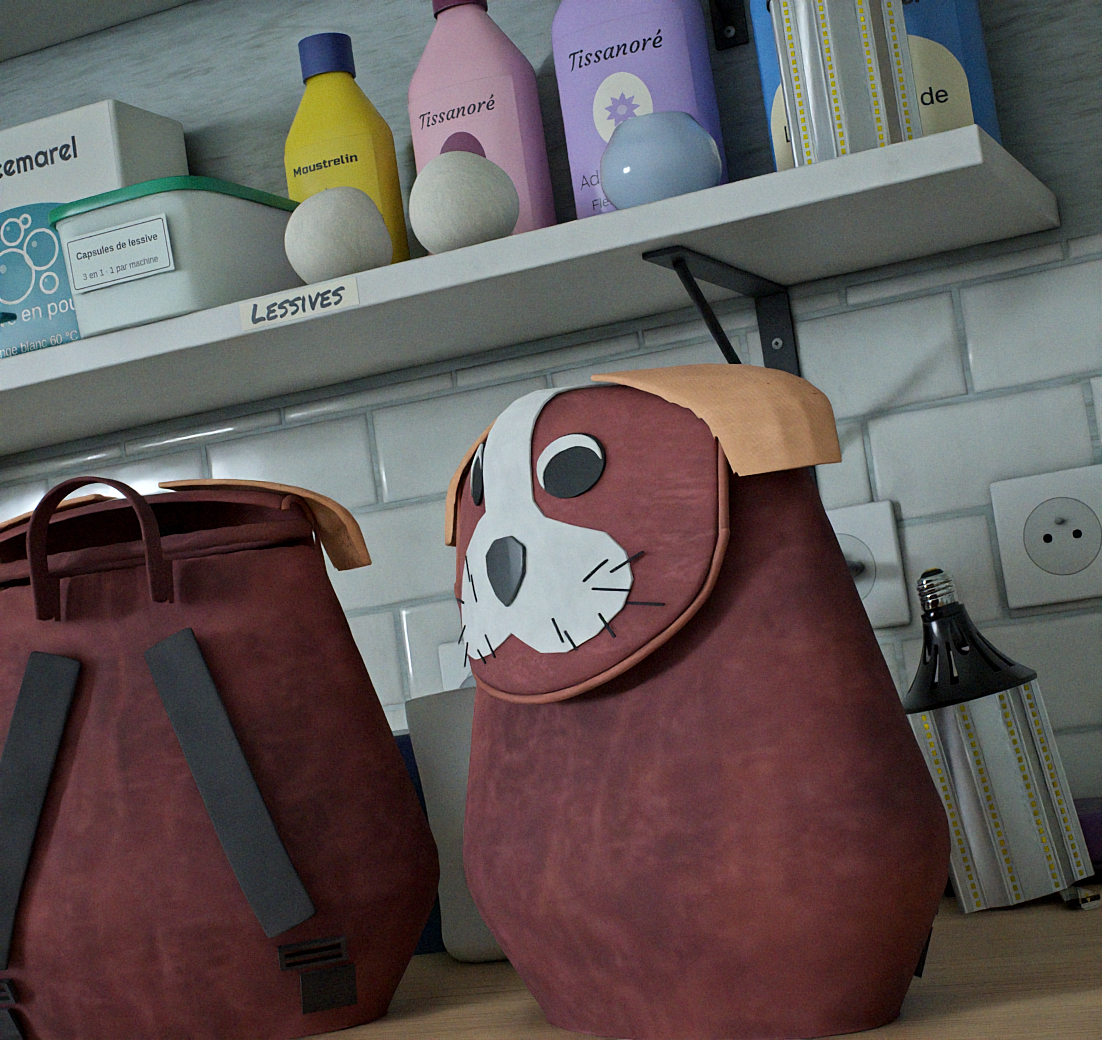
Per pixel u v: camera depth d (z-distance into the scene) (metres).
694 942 0.827
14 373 1.329
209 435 1.559
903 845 0.798
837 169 1.103
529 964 0.921
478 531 0.899
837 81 1.154
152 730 1.009
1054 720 1.296
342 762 1.010
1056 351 1.297
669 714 0.839
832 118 1.153
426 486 1.482
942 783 1.094
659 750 0.839
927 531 1.331
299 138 1.414
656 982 0.848
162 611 1.026
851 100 1.152
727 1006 0.832
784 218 1.140
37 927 1.002
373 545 1.499
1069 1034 0.762
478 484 0.901
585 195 1.320
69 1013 1.009
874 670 0.822
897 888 0.798
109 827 1.001
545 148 1.373
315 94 1.421
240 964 0.989
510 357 1.457
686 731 0.832
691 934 0.827
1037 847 1.080
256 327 1.252
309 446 1.523
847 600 0.828
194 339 1.272
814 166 1.108
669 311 1.407
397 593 1.491
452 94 1.358
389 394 1.495
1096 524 1.280
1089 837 1.123
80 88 1.613
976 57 1.228
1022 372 1.306
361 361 1.426
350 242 1.241
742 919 0.812
